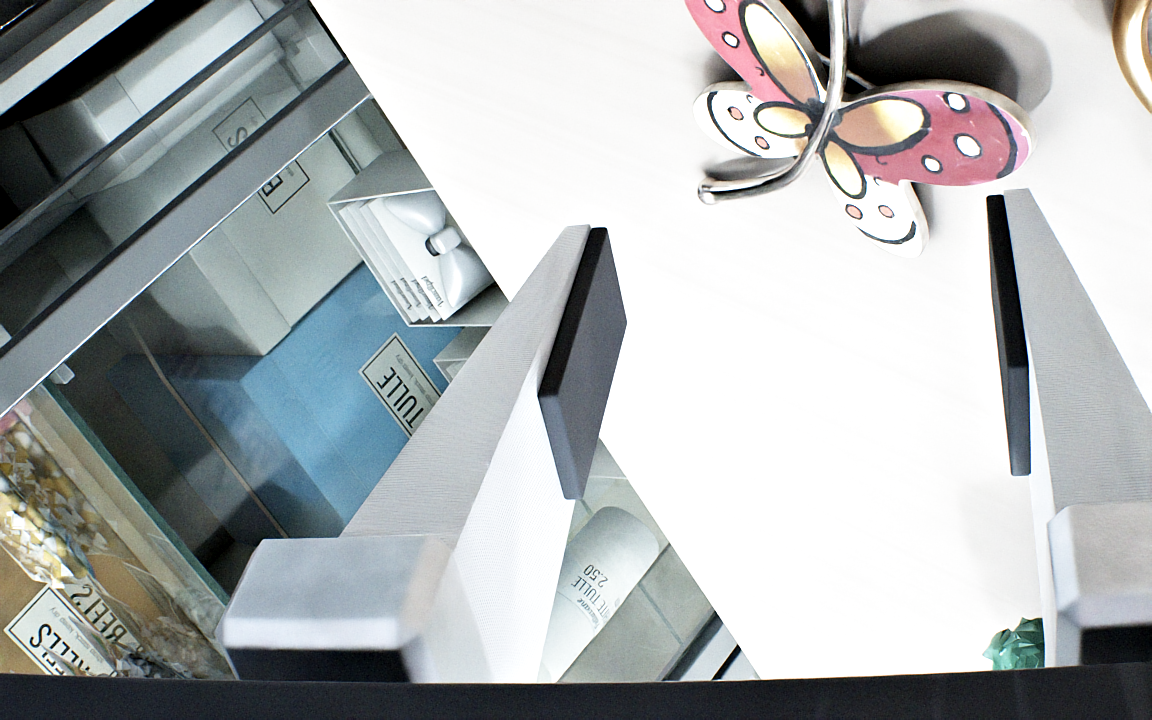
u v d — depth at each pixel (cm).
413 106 26.0
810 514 26.9
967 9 17.2
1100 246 18.3
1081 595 9.1
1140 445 10.9
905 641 27.8
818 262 22.1
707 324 24.9
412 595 10.5
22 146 117.9
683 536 30.5
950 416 22.5
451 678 10.8
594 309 15.6
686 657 86.6
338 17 25.5
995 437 22.2
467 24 23.4
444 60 24.5
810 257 22.1
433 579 10.8
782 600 29.7
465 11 23.2
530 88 23.6
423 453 12.8
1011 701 8.3
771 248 22.5
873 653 28.9
